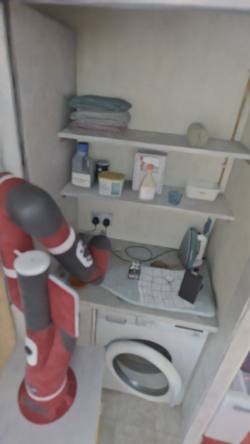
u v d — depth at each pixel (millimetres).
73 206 1578
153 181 1253
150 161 1203
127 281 1324
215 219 1541
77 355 1026
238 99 1225
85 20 1183
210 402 1230
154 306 1201
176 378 1289
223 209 1269
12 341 1329
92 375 963
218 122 1290
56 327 748
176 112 1303
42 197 566
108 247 942
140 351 1300
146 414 1615
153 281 1332
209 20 1102
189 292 1184
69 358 775
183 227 1620
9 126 821
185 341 1340
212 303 1303
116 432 1522
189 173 1444
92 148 1476
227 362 1064
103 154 1482
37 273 582
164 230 1656
